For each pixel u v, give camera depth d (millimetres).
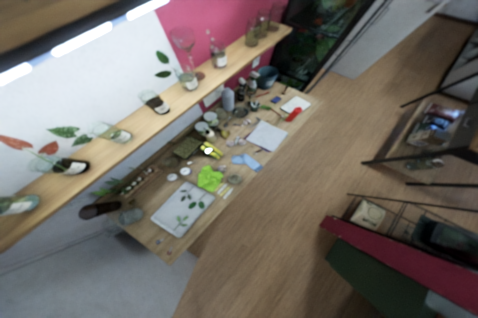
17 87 295
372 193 1637
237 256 1439
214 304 1310
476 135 951
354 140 1877
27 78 297
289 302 1308
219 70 606
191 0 417
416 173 1497
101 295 751
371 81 2232
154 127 510
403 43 2535
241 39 676
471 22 2662
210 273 1393
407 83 2208
